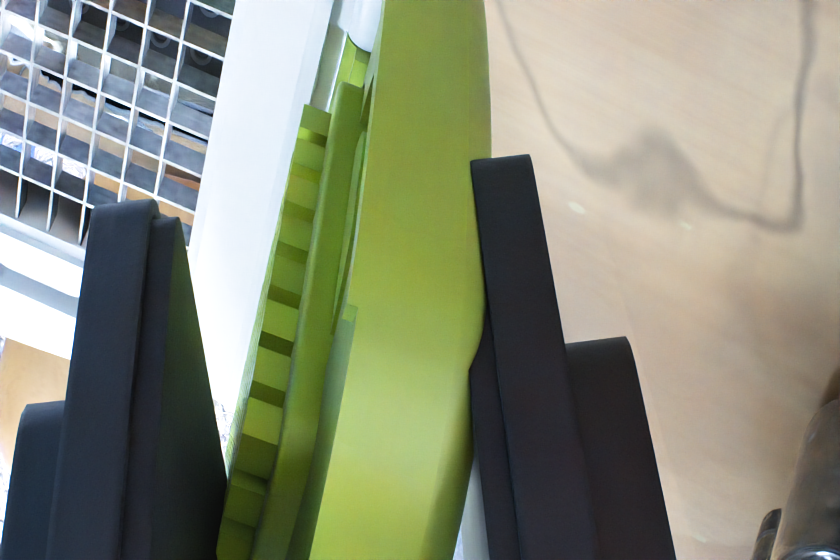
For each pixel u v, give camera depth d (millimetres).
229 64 157
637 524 88
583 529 78
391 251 91
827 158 267
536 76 295
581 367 98
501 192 98
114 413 86
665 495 330
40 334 180
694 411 314
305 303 109
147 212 99
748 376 302
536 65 294
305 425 100
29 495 93
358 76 146
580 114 294
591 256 310
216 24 209
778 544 251
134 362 90
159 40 211
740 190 282
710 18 267
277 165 156
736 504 320
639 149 290
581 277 314
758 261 287
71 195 171
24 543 90
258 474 104
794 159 271
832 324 284
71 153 168
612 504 90
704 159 283
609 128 292
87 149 170
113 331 91
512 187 98
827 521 243
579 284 315
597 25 282
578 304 318
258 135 155
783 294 287
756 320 294
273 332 110
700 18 269
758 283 289
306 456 100
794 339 291
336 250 114
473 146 103
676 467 324
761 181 278
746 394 304
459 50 114
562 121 297
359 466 86
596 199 302
